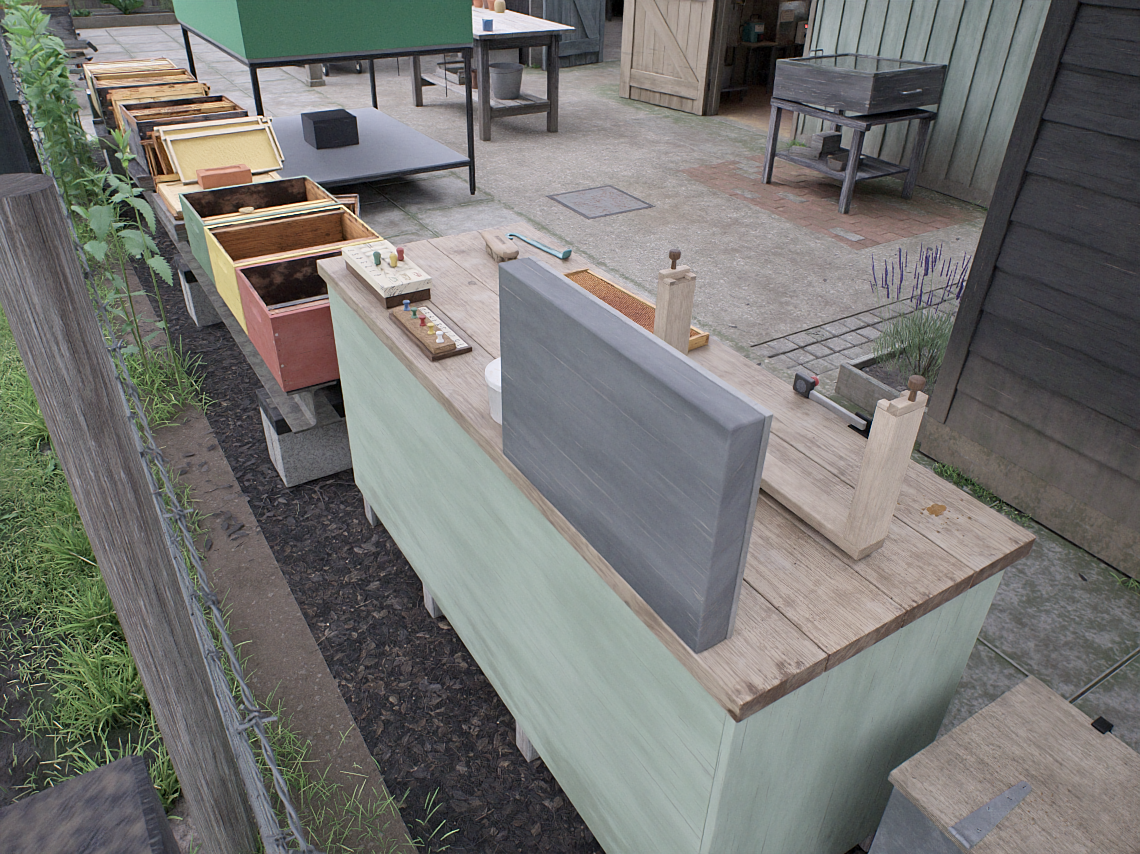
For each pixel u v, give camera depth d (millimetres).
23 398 3178
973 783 1233
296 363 2469
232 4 4238
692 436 982
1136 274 2293
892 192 5686
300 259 2733
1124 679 2198
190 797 1571
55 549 2440
